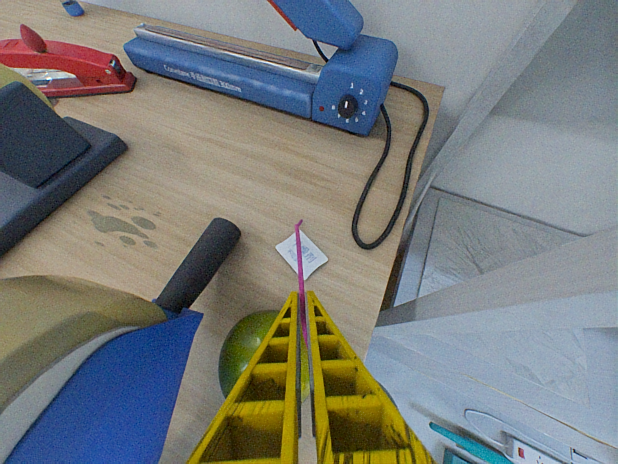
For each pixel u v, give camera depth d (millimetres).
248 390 67
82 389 85
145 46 352
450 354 387
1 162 209
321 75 258
